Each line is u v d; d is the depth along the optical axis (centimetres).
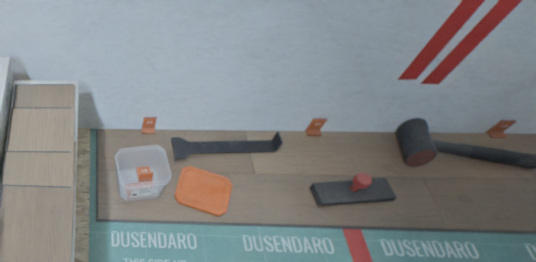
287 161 102.9
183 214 96.8
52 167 77.1
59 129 82.9
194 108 104.0
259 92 98.4
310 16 81.6
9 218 71.5
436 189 96.8
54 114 85.1
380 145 103.9
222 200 97.1
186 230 95.1
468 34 82.7
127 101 103.3
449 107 98.8
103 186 101.8
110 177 103.1
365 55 88.3
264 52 89.1
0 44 91.5
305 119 104.8
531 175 97.4
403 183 98.0
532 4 77.0
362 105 99.9
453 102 97.4
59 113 85.1
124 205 98.8
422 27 82.2
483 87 93.3
